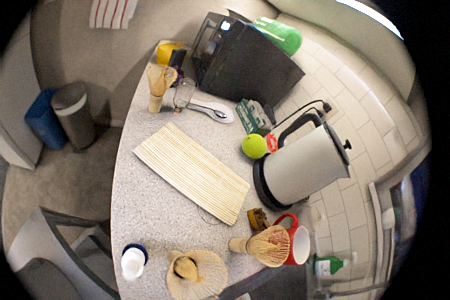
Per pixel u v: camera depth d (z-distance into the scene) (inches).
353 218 8.66
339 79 11.21
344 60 9.46
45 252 4.17
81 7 8.08
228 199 10.22
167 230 7.57
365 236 6.00
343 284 5.11
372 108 7.14
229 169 12.00
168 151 10.28
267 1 15.91
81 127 29.00
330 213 12.11
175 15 19.26
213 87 16.40
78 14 9.22
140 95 12.31
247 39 10.81
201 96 16.65
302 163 9.02
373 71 5.44
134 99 11.71
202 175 10.48
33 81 12.59
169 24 21.00
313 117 10.46
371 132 7.69
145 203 7.86
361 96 8.45
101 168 36.25
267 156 13.65
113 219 6.38
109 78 28.95
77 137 29.96
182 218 8.41
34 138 19.52
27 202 14.29
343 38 7.80
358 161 9.52
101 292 5.74
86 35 15.44
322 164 7.67
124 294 3.99
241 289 6.68
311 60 15.05
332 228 11.13
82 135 31.16
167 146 10.45
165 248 6.88
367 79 6.84
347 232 8.80
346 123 11.23
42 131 19.92
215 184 10.53
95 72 25.52
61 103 19.04
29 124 15.08
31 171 19.41
